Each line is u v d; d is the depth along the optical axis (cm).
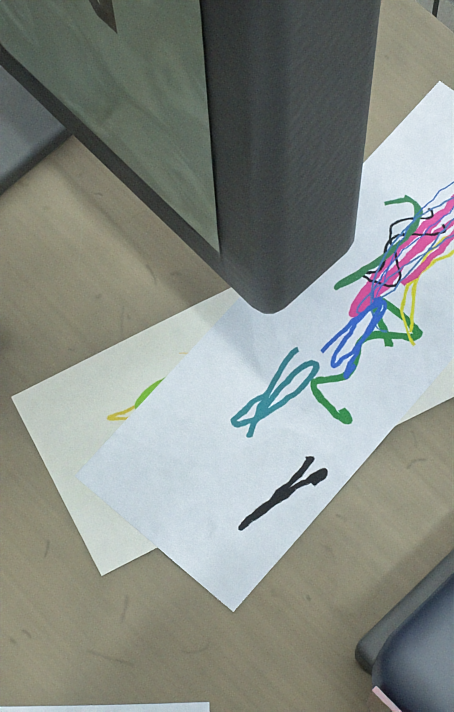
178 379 59.9
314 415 59.3
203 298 61.1
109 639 56.7
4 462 59.1
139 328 60.8
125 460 58.8
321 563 57.5
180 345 60.4
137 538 57.8
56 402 59.7
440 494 58.2
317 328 60.4
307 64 36.3
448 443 58.9
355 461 58.6
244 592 57.1
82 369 60.2
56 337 60.7
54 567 57.6
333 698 55.8
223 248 47.3
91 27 41.9
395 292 60.8
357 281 61.1
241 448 58.9
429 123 63.5
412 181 62.5
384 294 60.8
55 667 56.4
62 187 62.9
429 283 61.0
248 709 55.7
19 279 61.6
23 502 58.5
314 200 43.8
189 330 60.6
